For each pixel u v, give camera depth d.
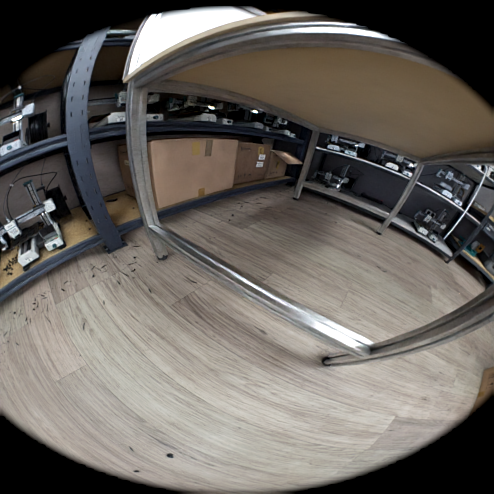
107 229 0.625
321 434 0.149
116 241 0.695
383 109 0.192
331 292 0.623
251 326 0.495
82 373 0.256
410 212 1.410
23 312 0.336
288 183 1.764
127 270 0.627
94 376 0.264
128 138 0.301
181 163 0.728
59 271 0.556
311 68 0.107
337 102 0.270
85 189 0.446
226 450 0.117
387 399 0.208
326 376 0.343
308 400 0.276
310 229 1.006
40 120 0.183
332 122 0.575
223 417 0.233
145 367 0.339
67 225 0.655
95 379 0.256
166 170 0.697
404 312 0.526
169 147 0.613
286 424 0.206
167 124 0.481
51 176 0.591
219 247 0.794
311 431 0.168
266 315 0.531
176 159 0.690
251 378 0.349
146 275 0.620
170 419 0.205
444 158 0.249
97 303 0.482
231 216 1.041
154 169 0.647
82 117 0.236
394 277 0.712
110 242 0.671
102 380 0.262
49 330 0.333
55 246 0.485
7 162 0.140
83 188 0.437
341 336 0.276
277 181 1.456
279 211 1.165
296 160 1.409
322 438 0.131
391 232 1.161
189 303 0.545
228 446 0.133
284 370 0.371
